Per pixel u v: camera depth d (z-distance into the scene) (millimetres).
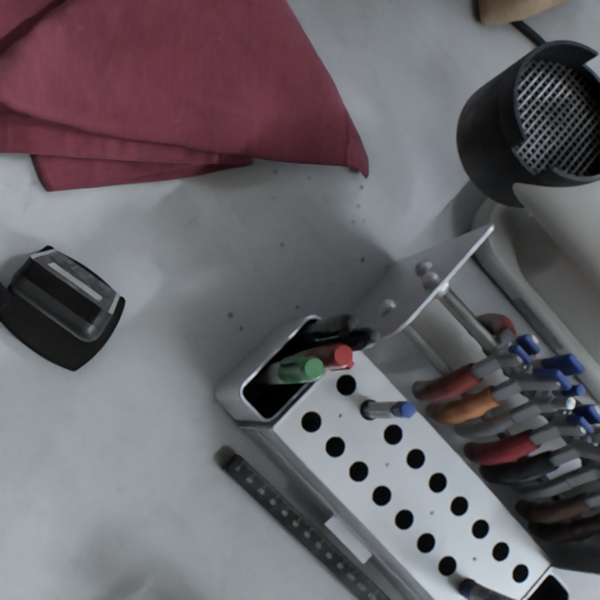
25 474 618
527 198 537
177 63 634
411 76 649
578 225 517
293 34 630
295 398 547
